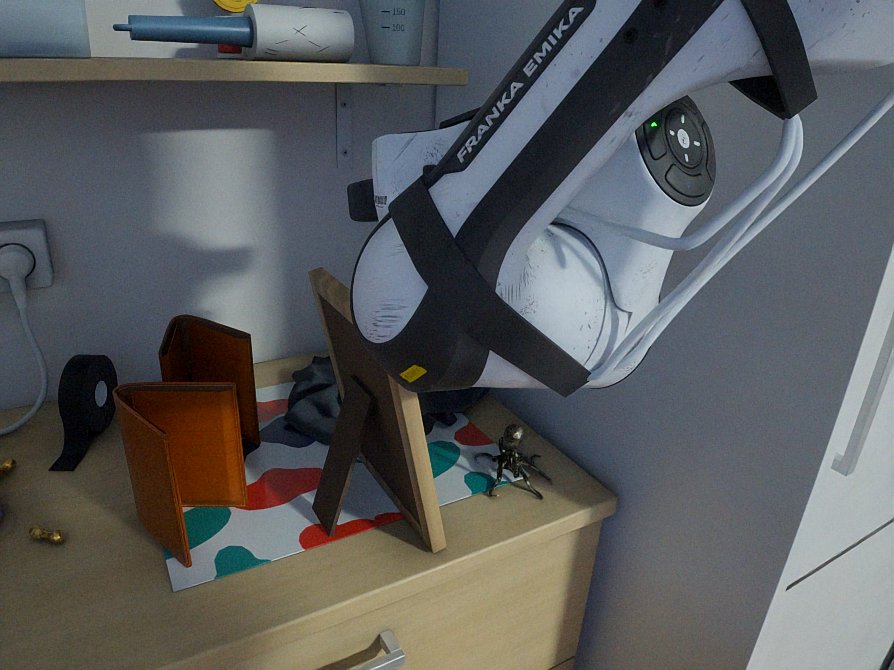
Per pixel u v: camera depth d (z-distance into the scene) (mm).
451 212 281
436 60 839
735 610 542
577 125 242
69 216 689
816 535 602
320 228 846
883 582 803
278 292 849
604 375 346
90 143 673
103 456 638
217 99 722
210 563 511
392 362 307
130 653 429
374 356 319
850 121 396
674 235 330
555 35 253
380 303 300
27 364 722
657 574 621
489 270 278
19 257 624
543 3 628
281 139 776
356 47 780
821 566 643
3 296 684
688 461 564
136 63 525
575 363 335
